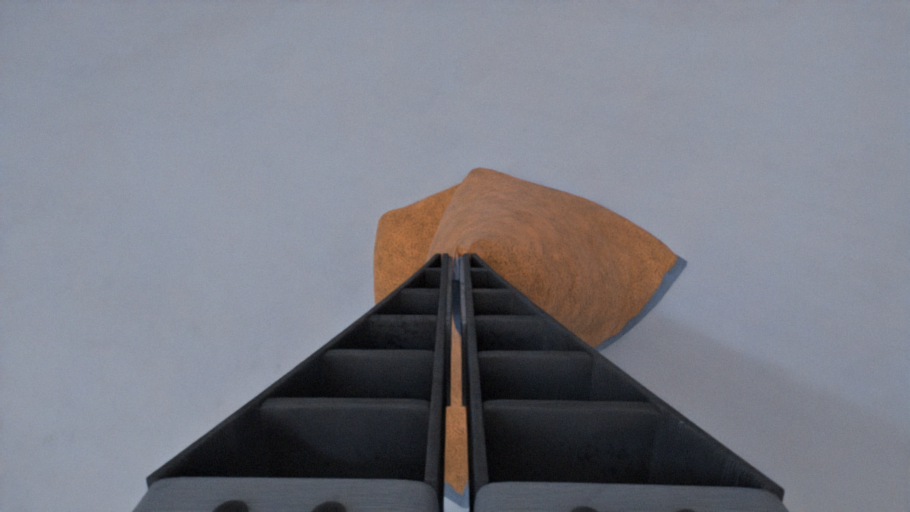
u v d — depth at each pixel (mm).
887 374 196
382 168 305
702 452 70
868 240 215
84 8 475
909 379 194
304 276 292
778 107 248
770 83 254
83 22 466
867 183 224
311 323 279
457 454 223
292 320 283
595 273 205
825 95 243
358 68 342
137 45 428
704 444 69
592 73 286
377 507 58
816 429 196
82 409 302
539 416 77
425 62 327
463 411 218
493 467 81
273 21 388
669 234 240
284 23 383
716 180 243
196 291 311
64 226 368
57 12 486
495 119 294
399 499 59
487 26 323
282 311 287
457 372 210
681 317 225
